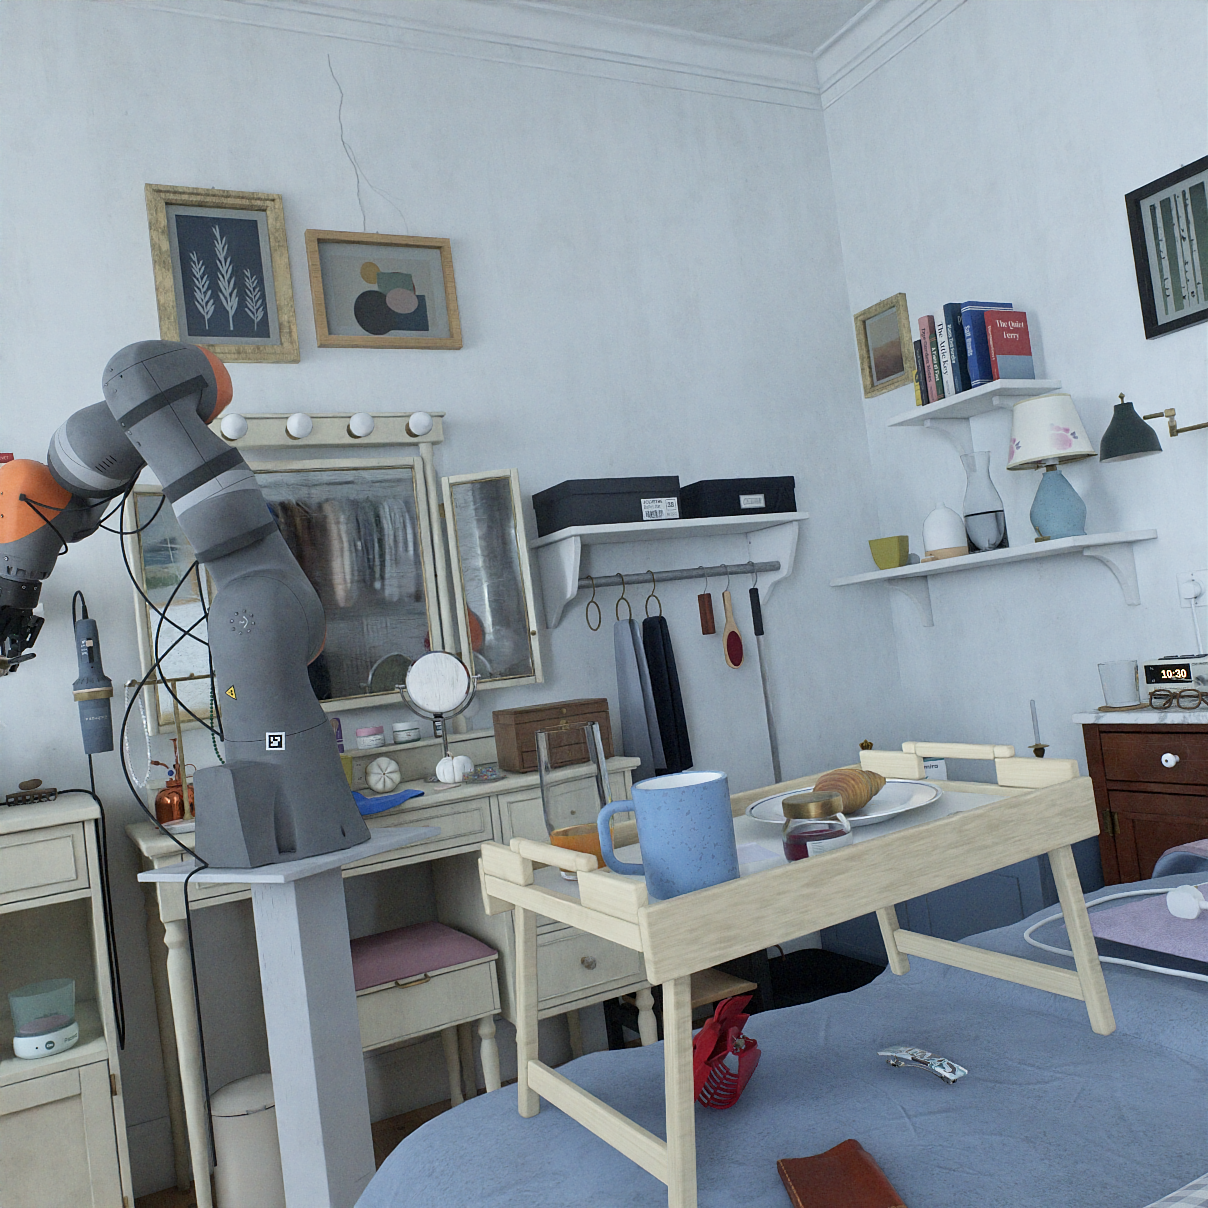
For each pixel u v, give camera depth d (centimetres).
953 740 319.7
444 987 217.2
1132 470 261.2
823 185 341.4
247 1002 241.6
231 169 257.4
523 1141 100.3
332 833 166.6
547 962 225.8
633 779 278.9
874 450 337.7
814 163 340.6
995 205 289.3
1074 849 242.4
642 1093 106.7
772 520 289.1
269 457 255.1
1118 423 226.6
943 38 299.5
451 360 278.4
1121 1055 103.1
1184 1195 73.1
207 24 258.1
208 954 238.9
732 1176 88.8
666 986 82.7
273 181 261.7
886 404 331.4
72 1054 190.1
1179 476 250.9
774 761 296.0
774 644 316.2
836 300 339.4
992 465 298.0
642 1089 107.7
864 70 326.8
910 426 323.5
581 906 88.9
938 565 279.5
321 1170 165.7
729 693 307.5
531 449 286.4
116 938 231.0
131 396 166.8
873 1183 82.1
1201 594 247.8
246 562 176.3
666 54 315.5
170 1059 228.1
